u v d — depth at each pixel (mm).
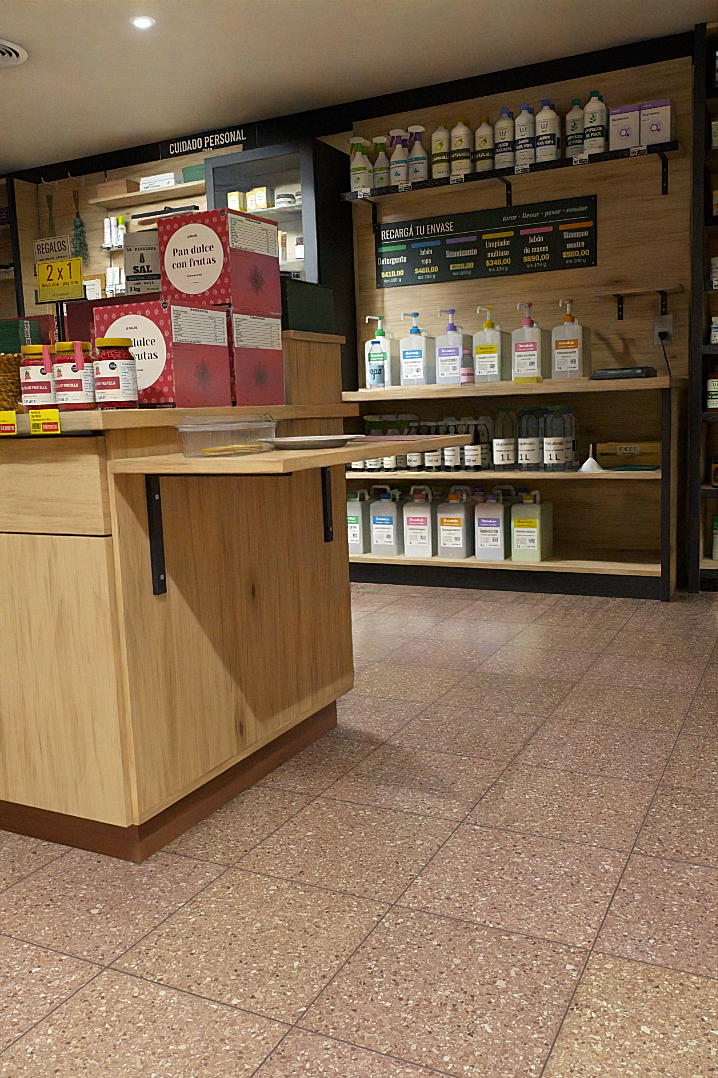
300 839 1686
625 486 4032
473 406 4295
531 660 2795
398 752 2092
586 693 2461
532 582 3777
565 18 3516
